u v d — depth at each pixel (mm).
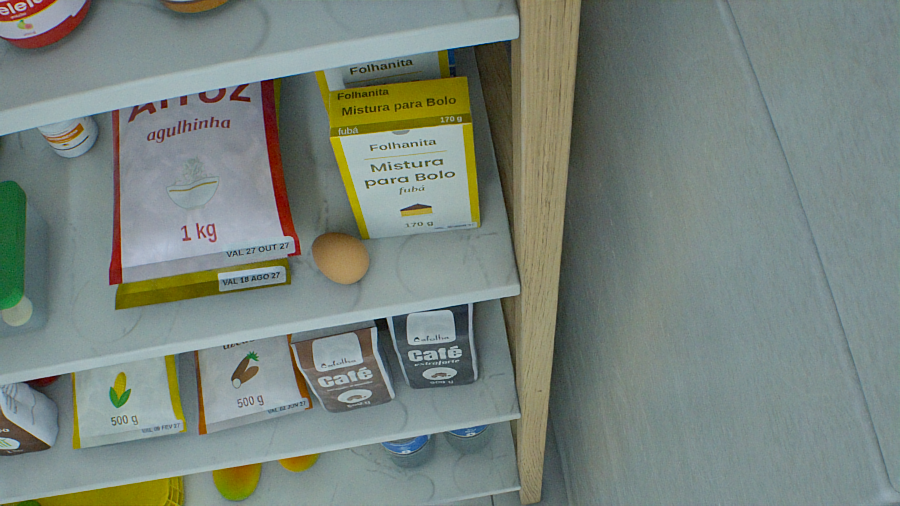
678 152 523
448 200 787
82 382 1100
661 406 689
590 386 1068
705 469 584
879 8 262
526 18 502
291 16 503
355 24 500
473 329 1097
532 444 1286
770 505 458
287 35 498
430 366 1094
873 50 272
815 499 392
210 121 771
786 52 341
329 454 1529
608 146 725
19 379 805
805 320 373
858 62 284
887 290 294
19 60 499
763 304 422
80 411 1100
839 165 314
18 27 473
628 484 904
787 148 359
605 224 798
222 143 764
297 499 1502
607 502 1081
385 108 695
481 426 1404
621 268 759
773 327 413
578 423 1248
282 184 788
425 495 1501
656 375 690
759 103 385
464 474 1513
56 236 845
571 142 907
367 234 826
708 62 438
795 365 393
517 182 691
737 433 499
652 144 581
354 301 813
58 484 1125
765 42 360
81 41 502
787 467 424
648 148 594
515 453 1549
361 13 503
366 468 1519
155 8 509
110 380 1103
